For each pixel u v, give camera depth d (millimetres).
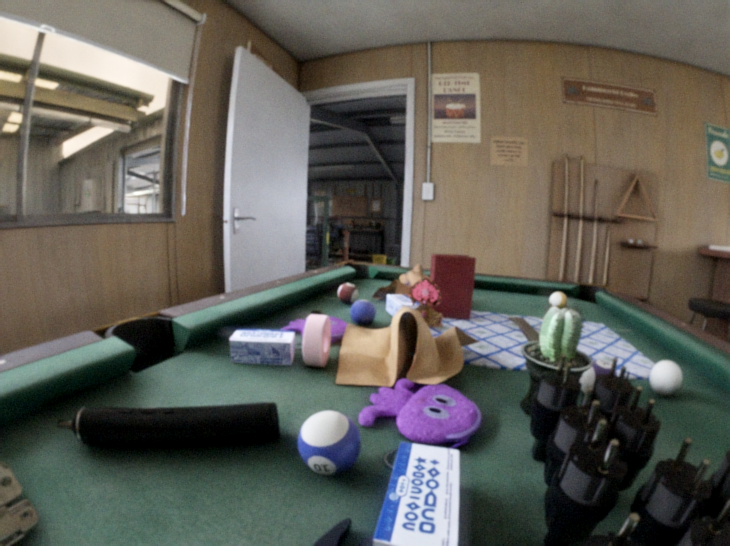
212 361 394
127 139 3499
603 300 710
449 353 406
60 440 182
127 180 9913
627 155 1502
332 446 196
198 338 437
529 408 286
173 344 440
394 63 1984
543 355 276
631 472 133
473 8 1413
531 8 1286
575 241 1712
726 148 1152
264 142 1814
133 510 144
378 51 2009
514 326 582
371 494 194
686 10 769
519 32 1553
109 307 1084
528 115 1720
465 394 338
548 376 217
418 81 1947
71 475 152
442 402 291
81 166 4196
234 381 347
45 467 147
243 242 1731
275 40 1888
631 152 1487
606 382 196
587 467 114
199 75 1367
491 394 335
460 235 2009
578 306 768
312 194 9612
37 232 760
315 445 197
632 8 970
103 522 126
